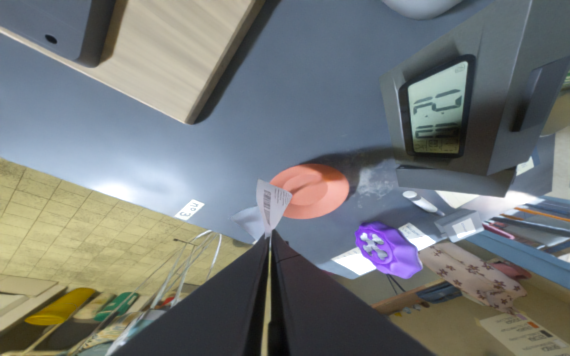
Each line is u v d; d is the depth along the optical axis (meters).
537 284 0.729
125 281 1.593
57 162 0.133
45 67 0.100
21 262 1.256
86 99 0.111
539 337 0.678
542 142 0.191
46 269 1.340
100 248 1.279
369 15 0.105
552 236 0.718
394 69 0.109
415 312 0.987
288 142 0.149
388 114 0.138
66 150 0.129
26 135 0.119
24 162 0.130
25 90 0.105
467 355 0.757
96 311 1.511
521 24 0.057
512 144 0.088
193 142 0.138
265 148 0.150
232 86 0.118
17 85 0.103
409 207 0.231
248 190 0.176
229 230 0.210
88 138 0.126
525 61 0.064
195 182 0.161
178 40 0.092
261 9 0.097
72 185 0.944
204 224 0.197
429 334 0.883
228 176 0.162
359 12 0.104
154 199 0.167
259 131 0.140
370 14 0.105
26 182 0.899
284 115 0.135
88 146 0.129
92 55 0.088
